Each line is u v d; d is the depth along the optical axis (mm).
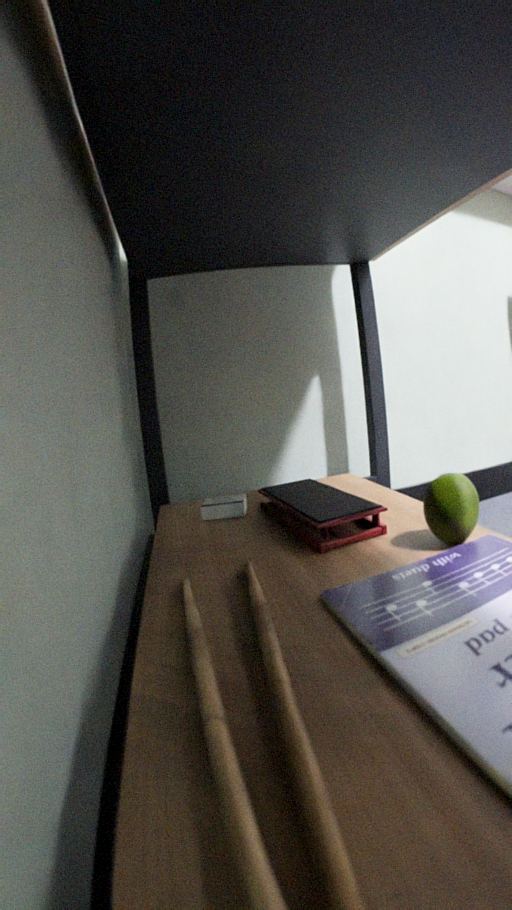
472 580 335
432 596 327
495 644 237
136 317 803
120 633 480
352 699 234
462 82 246
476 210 1074
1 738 143
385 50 223
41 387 305
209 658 286
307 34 211
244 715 235
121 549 592
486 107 275
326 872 109
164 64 230
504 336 1131
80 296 467
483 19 156
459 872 98
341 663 275
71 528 352
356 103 306
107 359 653
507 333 1133
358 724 211
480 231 1083
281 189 500
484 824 117
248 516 692
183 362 957
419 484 1096
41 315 310
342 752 191
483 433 1143
